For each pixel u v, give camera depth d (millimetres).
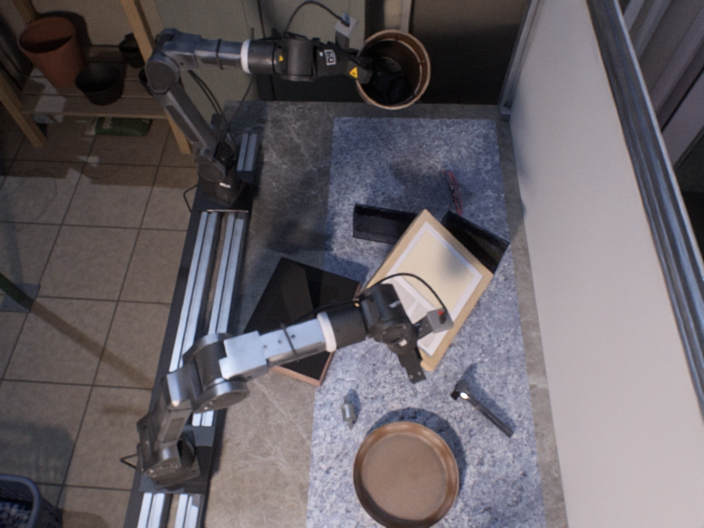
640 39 1554
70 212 2328
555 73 1198
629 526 818
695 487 660
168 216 2309
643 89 813
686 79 1631
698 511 653
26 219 2314
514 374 1205
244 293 1317
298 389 1198
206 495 1095
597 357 946
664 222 697
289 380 1209
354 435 1147
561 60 1162
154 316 2082
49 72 2301
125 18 2422
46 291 2143
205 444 1099
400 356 927
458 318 1243
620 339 864
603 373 921
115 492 1775
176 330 1275
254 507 1082
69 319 2082
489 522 1061
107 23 2451
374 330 801
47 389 1948
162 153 2481
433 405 1175
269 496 1092
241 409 1179
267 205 1443
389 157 1515
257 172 1499
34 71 2445
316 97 2159
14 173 2439
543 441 1135
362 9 1819
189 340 1216
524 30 1357
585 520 977
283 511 1078
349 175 1487
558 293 1144
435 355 1202
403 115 1593
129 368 1982
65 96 2364
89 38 2527
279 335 790
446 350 1235
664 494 727
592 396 962
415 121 1580
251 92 2159
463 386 1149
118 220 2303
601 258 941
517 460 1116
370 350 1239
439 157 1512
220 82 2126
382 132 1561
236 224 1375
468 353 1231
